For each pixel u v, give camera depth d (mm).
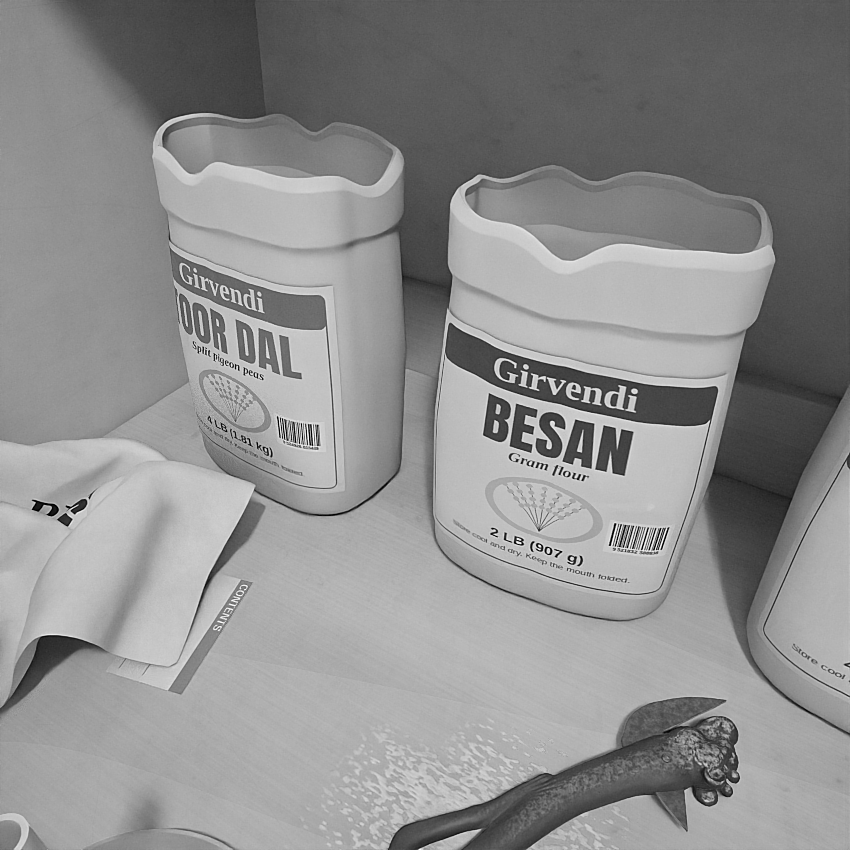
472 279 305
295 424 389
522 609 384
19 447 391
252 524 429
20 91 379
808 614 311
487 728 329
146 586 357
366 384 391
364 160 388
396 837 283
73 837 288
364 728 328
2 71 368
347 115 501
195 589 375
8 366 422
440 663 356
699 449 308
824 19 343
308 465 405
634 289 271
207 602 382
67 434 473
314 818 296
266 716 332
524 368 308
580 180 344
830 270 396
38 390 444
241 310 367
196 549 377
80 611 312
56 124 401
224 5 473
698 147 399
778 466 450
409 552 414
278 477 421
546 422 317
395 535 425
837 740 328
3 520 355
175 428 501
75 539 340
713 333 275
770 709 340
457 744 323
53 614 308
